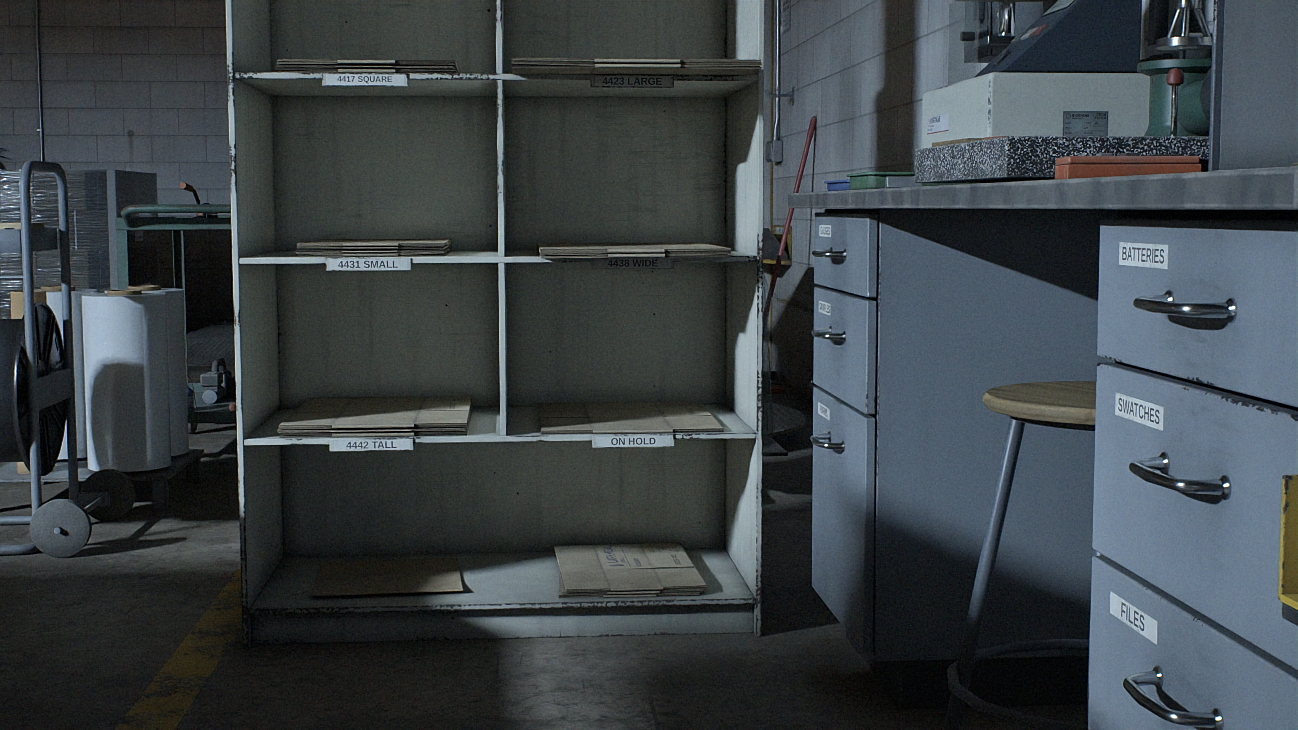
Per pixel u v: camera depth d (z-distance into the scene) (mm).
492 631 3287
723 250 3149
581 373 3717
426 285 3668
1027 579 2810
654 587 3309
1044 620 2819
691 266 3714
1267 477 1278
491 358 3696
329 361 3666
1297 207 1124
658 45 3660
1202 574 1402
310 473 3686
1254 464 1301
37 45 12172
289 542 3697
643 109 3671
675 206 3698
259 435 3236
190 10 12264
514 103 3645
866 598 2790
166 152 12349
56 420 4373
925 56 5233
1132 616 1562
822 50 6991
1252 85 1793
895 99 5653
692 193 3699
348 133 3621
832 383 3050
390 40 3609
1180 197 1318
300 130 3611
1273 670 1271
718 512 3775
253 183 3331
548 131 3658
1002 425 2779
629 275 3704
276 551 3596
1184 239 1433
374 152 3630
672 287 3715
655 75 3177
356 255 3198
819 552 3199
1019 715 2064
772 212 8401
